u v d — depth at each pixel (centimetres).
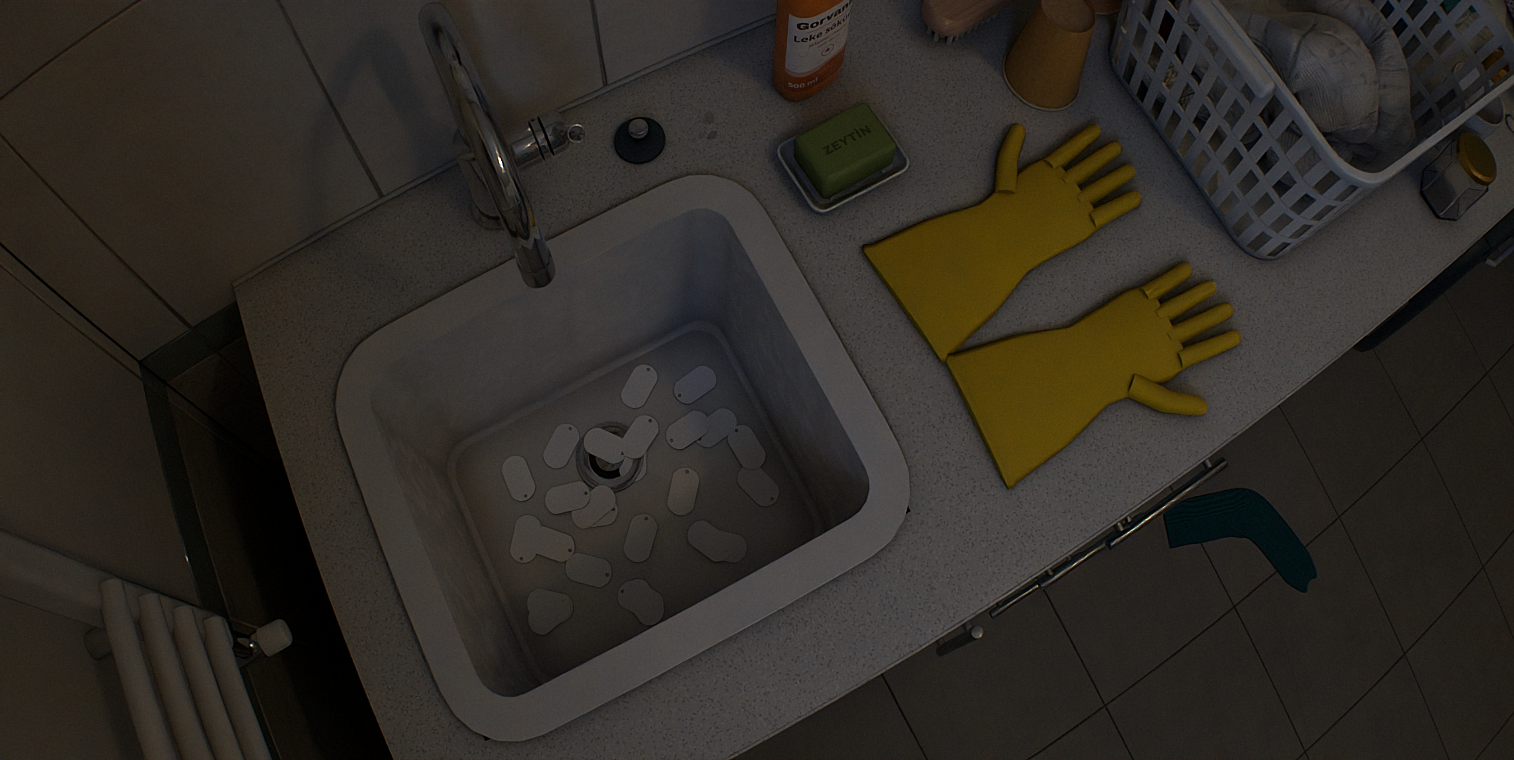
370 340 87.7
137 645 52.1
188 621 61.9
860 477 87.1
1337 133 88.7
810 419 94.0
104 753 54.1
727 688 79.6
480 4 78.6
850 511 91.1
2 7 48.6
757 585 81.5
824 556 82.4
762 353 99.9
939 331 89.2
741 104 97.7
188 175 74.6
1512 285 197.7
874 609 81.9
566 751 77.5
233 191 79.9
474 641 83.0
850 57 100.0
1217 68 82.7
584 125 96.6
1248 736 163.3
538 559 102.6
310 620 113.3
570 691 78.2
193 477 94.6
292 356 88.0
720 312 108.0
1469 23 109.1
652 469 106.1
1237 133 84.9
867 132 91.8
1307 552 174.7
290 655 100.8
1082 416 86.7
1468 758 159.8
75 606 49.7
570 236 91.5
